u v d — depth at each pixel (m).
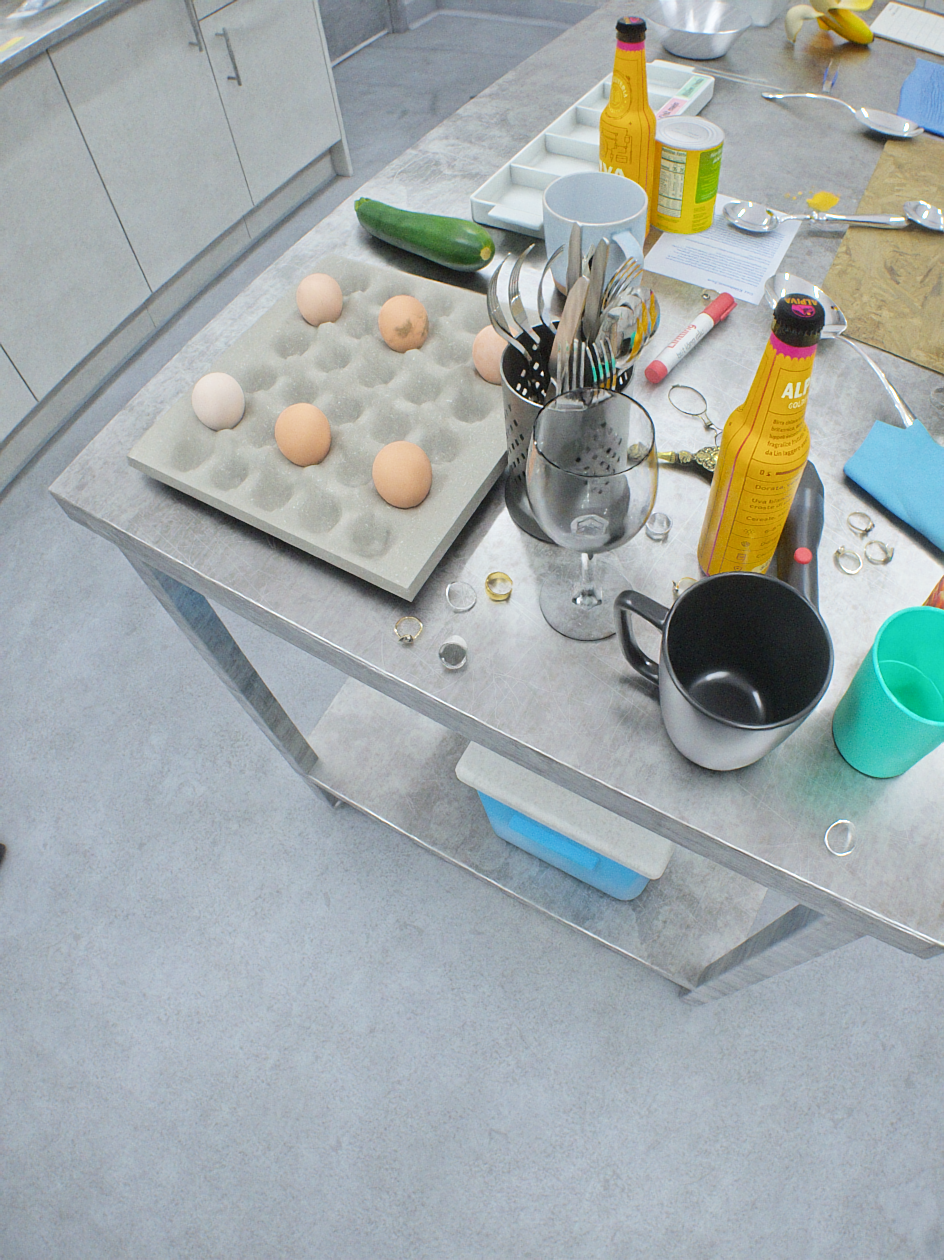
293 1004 1.240
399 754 1.243
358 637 0.563
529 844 1.091
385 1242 1.042
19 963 1.282
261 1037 1.213
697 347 0.690
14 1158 1.103
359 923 1.306
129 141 1.691
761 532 0.501
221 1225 1.057
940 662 0.459
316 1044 1.206
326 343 0.691
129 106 1.639
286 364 0.670
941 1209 0.992
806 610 0.442
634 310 0.445
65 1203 1.067
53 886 1.356
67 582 1.709
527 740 0.517
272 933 1.303
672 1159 1.083
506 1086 1.159
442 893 1.325
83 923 1.319
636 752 0.508
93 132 1.590
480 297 0.702
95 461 0.674
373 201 0.787
